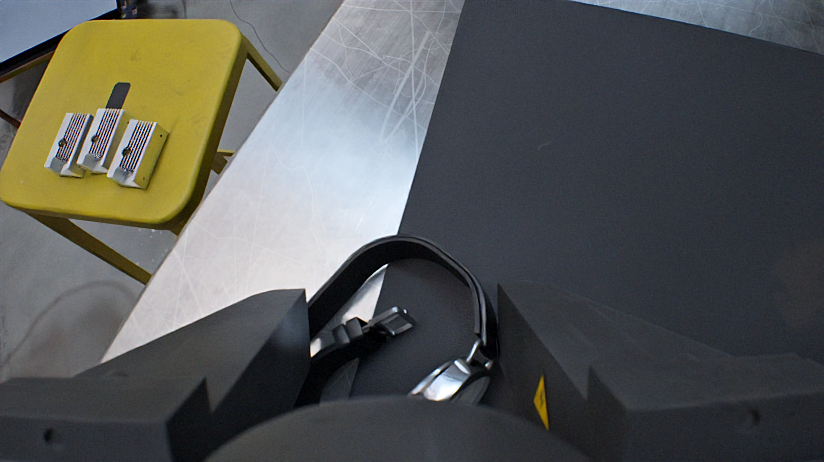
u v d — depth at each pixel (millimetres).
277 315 115
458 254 164
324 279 170
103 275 1161
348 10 212
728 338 146
